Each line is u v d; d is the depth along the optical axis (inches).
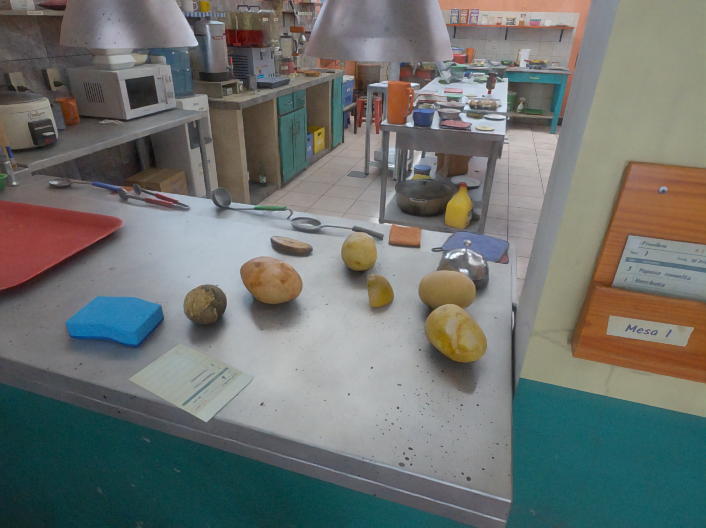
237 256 31.75
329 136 211.47
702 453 19.51
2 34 88.99
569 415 20.70
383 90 167.91
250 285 25.59
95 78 99.78
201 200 62.82
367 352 22.95
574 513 23.34
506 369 22.05
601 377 19.33
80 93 102.78
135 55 107.42
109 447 34.85
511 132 263.56
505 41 271.98
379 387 20.80
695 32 13.28
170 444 32.03
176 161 129.76
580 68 18.20
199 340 23.51
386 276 29.73
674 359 17.00
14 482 43.49
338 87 209.84
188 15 127.54
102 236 32.32
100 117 106.50
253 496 31.83
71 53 103.82
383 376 21.44
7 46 90.25
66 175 107.67
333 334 24.19
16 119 76.36
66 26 20.60
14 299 26.47
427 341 23.83
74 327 22.97
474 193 144.20
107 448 35.02
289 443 18.33
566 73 245.12
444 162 158.57
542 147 233.76
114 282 28.36
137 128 97.27
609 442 20.71
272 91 148.35
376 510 28.28
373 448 17.85
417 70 272.93
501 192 171.32
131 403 20.49
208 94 134.92
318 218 58.10
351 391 20.54
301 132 177.35
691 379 17.15
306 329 24.53
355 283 28.86
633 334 17.02
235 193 145.17
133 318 23.29
